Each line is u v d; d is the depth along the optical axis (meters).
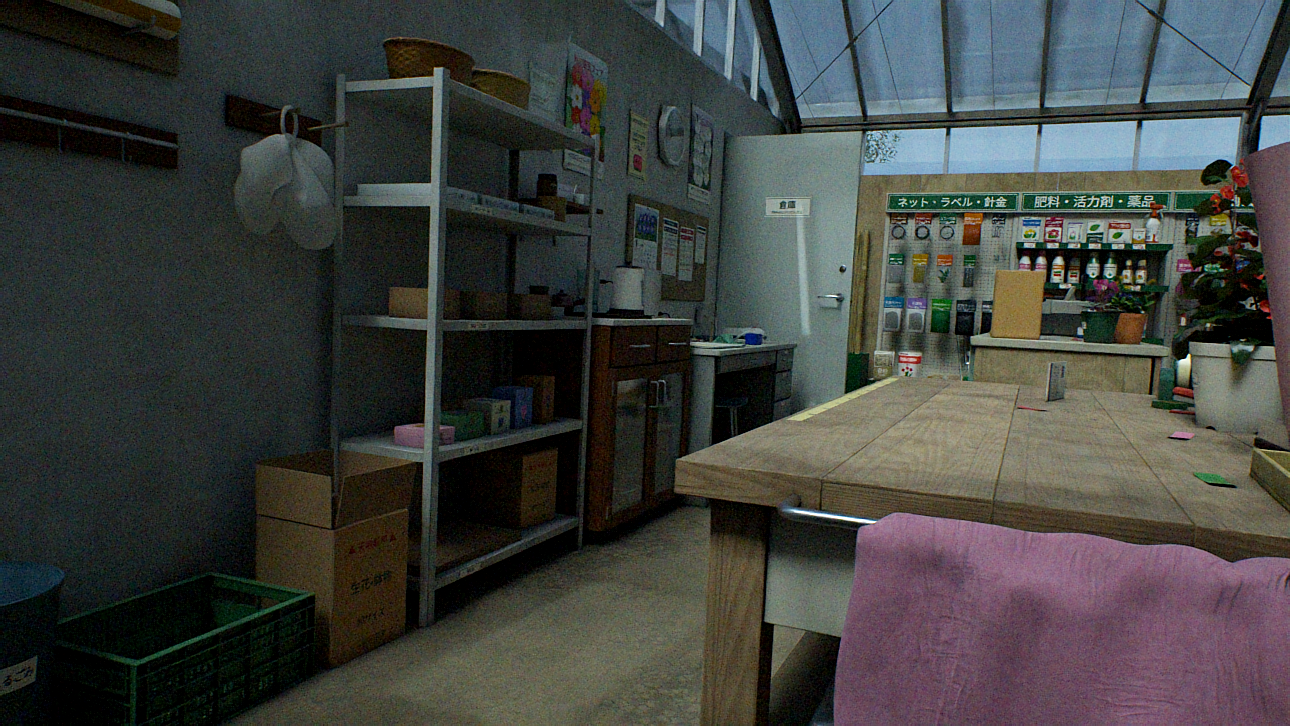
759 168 5.408
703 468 0.876
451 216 2.599
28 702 1.510
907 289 6.446
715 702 0.917
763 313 5.443
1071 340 3.307
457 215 2.555
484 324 2.551
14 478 1.775
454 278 3.046
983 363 3.152
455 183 3.011
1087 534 0.691
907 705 0.733
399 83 2.349
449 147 2.966
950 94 6.261
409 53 2.397
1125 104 5.936
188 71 2.057
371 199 2.409
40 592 1.500
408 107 2.579
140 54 1.929
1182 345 1.462
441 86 2.291
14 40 1.716
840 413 1.358
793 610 0.888
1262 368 1.330
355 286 2.608
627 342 3.293
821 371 5.297
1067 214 5.998
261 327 2.303
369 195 2.470
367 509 2.171
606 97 3.968
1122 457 1.049
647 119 4.388
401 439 2.487
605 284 4.115
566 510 3.304
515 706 1.970
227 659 1.850
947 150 6.453
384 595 2.264
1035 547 0.699
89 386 1.899
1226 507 0.785
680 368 3.814
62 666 1.837
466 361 3.148
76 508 1.894
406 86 2.341
